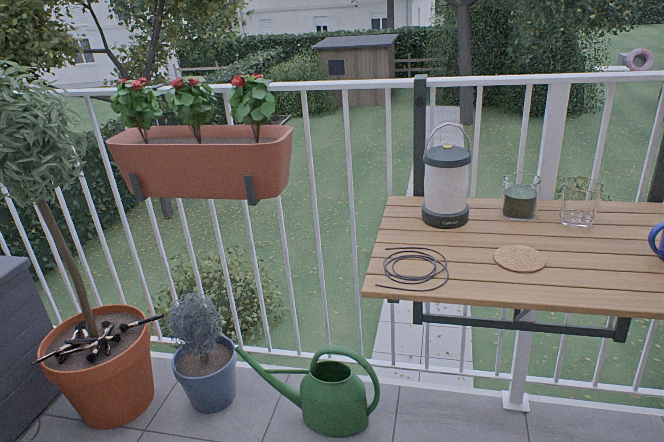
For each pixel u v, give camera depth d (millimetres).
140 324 1590
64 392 1499
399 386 1666
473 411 1550
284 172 1235
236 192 1224
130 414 1600
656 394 1433
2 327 1505
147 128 1278
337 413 1453
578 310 838
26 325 1592
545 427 1477
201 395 1558
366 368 1418
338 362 1509
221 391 1579
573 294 865
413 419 1540
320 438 1503
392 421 1539
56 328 1612
